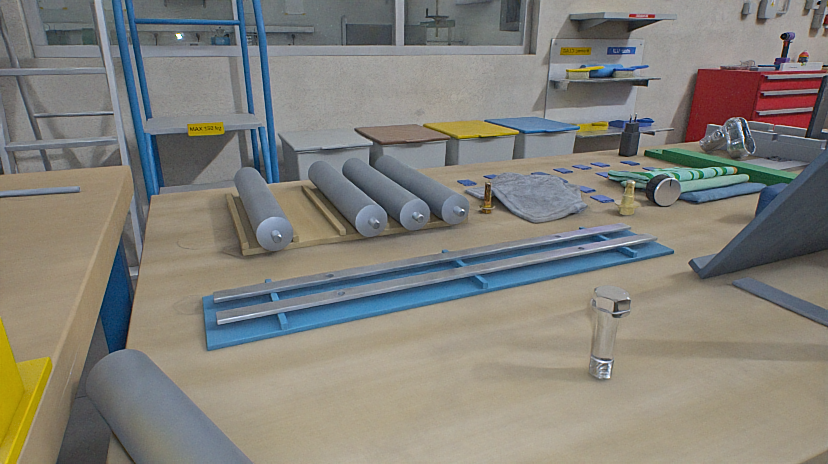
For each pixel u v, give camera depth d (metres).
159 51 2.378
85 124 2.296
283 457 0.299
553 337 0.421
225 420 0.327
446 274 0.496
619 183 0.878
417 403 0.344
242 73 2.486
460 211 0.632
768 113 3.323
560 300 0.481
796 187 0.420
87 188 0.651
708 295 0.492
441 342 0.413
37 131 2.060
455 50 2.960
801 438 0.315
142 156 1.820
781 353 0.401
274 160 2.009
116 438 0.312
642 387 0.361
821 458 0.309
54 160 2.294
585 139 3.469
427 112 2.941
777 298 0.478
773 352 0.402
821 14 3.921
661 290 0.501
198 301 0.476
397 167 0.788
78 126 2.288
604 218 0.704
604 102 3.416
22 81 1.955
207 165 2.559
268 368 0.379
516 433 0.318
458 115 3.027
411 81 2.842
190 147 2.501
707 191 0.783
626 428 0.322
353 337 0.420
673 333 0.427
